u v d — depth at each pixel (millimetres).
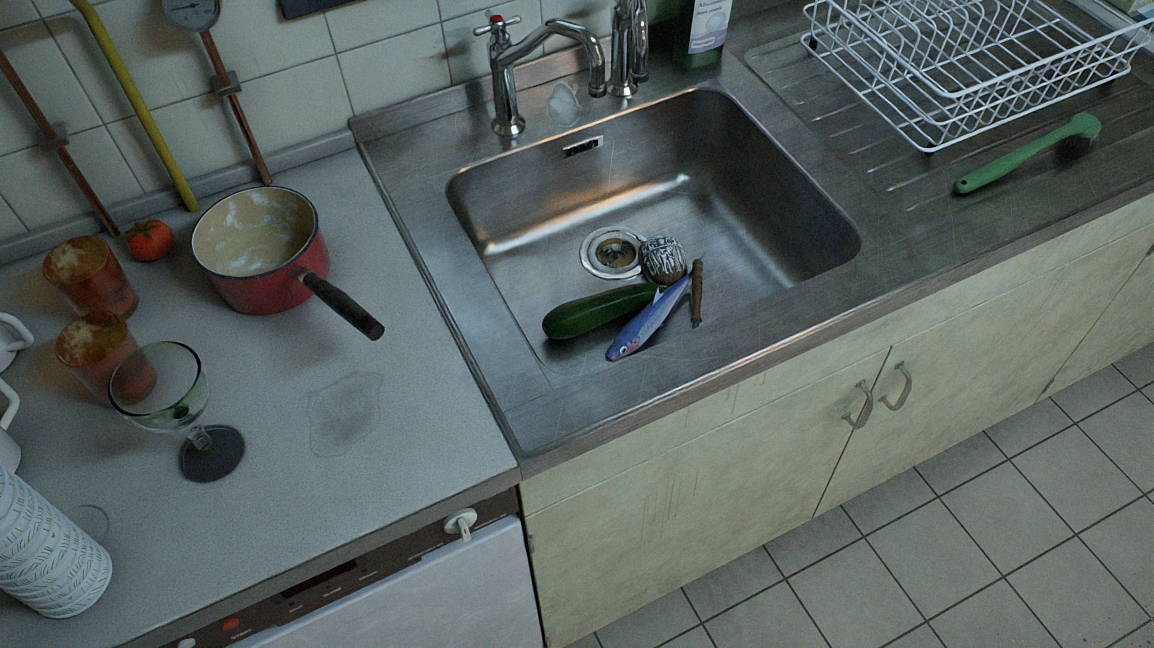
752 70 1351
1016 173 1204
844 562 1792
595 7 1287
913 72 1145
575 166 1323
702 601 1750
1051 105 1289
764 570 1786
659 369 1014
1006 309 1364
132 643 843
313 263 1063
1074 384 2038
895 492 1884
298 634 1050
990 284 1255
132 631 844
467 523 1013
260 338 1055
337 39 1134
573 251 1354
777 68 1353
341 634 1107
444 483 932
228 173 1192
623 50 1257
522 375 1013
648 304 1216
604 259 1358
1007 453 1934
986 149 1233
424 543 1022
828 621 1720
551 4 1248
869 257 1110
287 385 1013
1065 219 1144
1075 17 1410
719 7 1270
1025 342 1535
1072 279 1405
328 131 1231
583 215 1390
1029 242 1145
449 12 1181
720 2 1264
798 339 1036
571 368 1221
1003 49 1335
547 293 1304
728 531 1543
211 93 1108
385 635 1175
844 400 1327
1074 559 1784
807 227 1242
